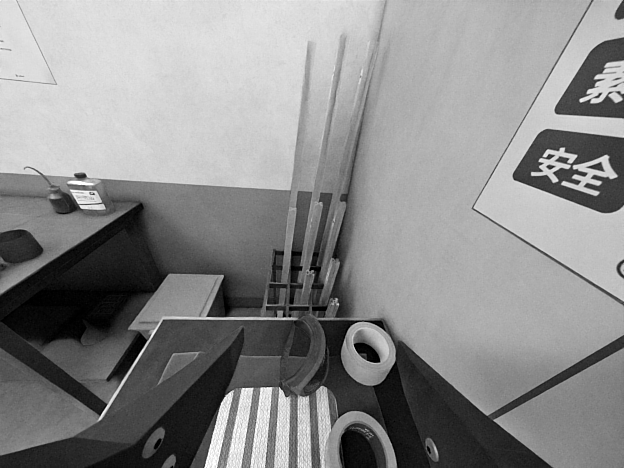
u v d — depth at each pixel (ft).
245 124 2.786
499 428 0.198
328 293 2.932
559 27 0.699
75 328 3.506
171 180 3.159
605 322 0.569
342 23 2.280
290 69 2.482
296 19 2.244
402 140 1.717
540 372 0.711
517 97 0.826
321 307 2.784
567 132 0.666
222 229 3.698
